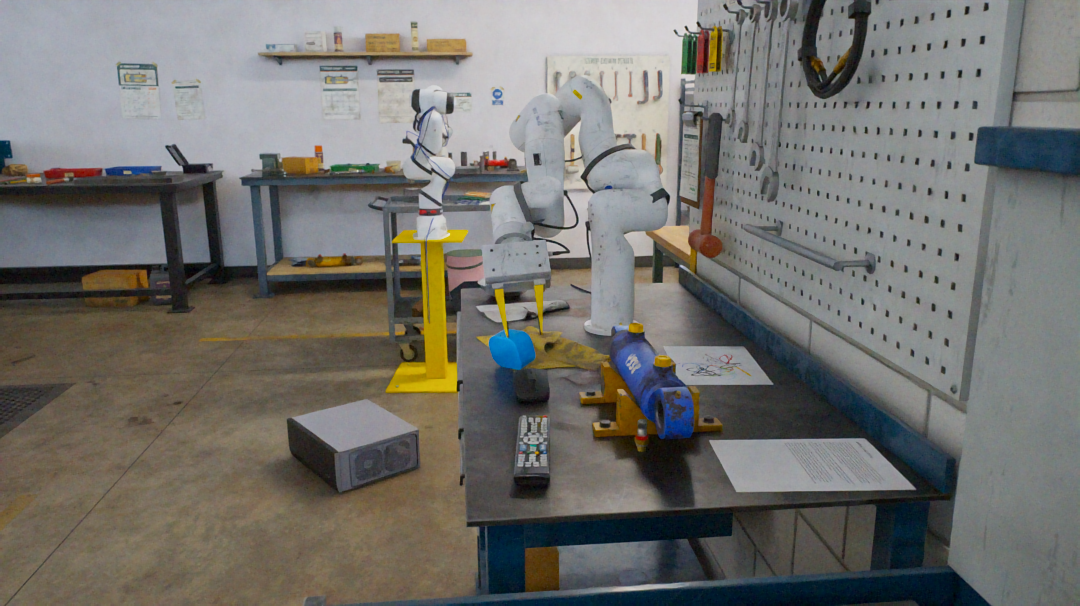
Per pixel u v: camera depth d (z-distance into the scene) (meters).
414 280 6.645
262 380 4.246
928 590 0.971
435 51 6.338
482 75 6.607
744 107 1.657
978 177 0.991
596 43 6.635
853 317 1.319
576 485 1.083
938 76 1.066
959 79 1.022
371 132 6.629
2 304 5.937
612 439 1.230
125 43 6.289
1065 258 0.774
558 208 1.627
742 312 1.785
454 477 3.123
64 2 6.179
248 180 5.865
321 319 5.452
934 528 1.147
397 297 4.892
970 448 0.929
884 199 1.212
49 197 6.504
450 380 4.187
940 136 1.066
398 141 6.667
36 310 5.753
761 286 1.794
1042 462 0.813
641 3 6.595
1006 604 0.875
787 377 1.502
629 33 6.642
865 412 1.248
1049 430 0.802
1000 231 0.866
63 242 6.597
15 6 6.153
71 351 4.777
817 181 1.436
